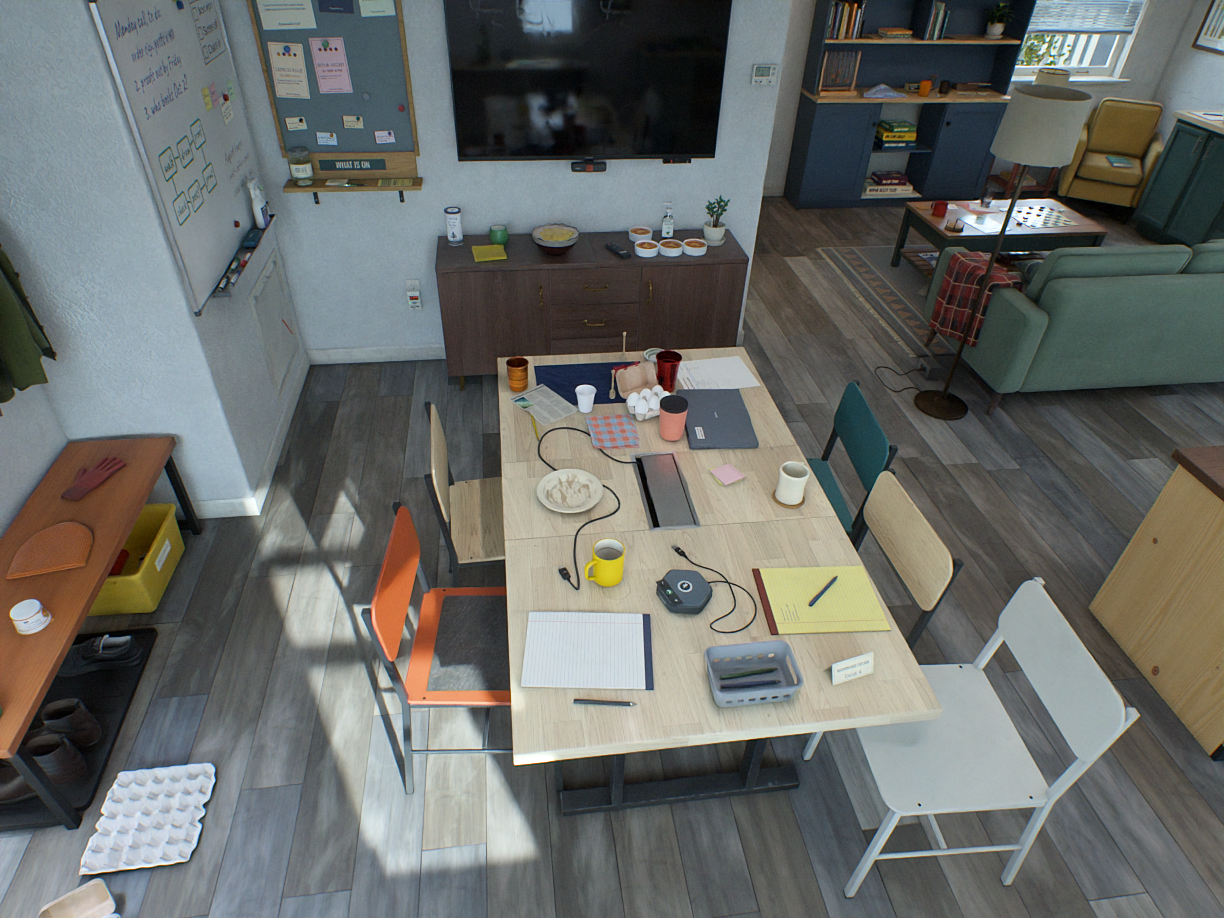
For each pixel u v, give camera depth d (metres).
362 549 3.050
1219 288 3.577
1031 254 5.171
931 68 6.043
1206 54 5.947
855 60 5.929
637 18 3.263
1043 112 2.989
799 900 2.050
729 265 3.677
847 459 3.608
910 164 6.445
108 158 2.295
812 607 1.894
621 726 1.623
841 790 2.300
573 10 3.212
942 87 5.945
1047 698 1.837
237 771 2.296
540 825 2.191
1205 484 2.368
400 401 3.893
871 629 1.844
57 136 2.241
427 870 2.085
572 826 2.192
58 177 2.309
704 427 2.465
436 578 2.937
